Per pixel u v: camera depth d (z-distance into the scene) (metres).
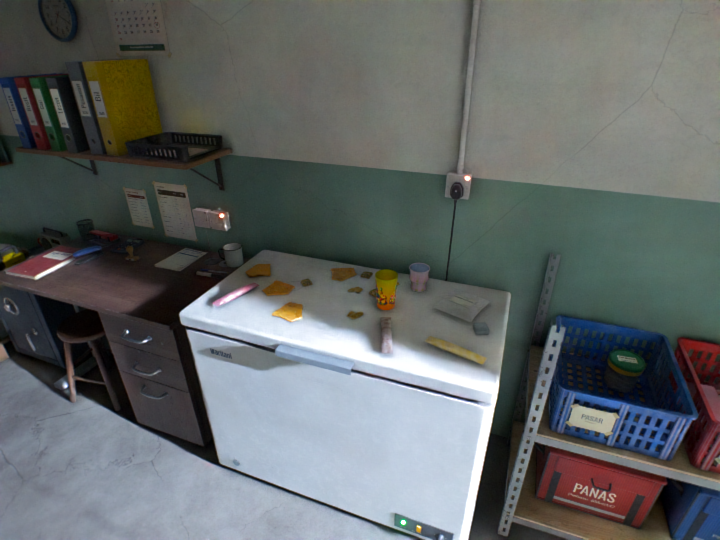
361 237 1.842
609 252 1.502
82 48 1.925
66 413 2.193
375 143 1.633
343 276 1.717
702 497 1.359
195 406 1.867
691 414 1.193
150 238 2.327
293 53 1.590
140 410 2.039
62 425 2.123
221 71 1.728
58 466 1.914
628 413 1.425
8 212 2.708
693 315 1.492
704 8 1.129
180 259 2.107
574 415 1.299
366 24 1.455
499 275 1.691
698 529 1.418
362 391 1.350
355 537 1.639
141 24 1.762
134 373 1.905
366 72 1.526
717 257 1.384
